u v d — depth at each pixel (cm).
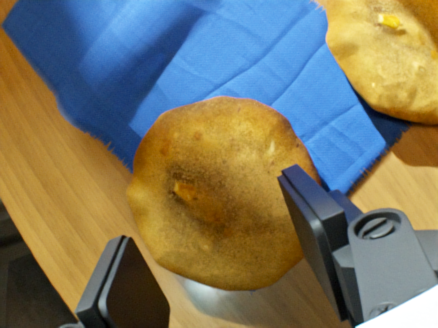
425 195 15.2
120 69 16.8
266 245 15.2
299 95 16.1
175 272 16.4
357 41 14.1
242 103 15.2
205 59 16.8
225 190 15.2
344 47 14.4
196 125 15.2
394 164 15.5
